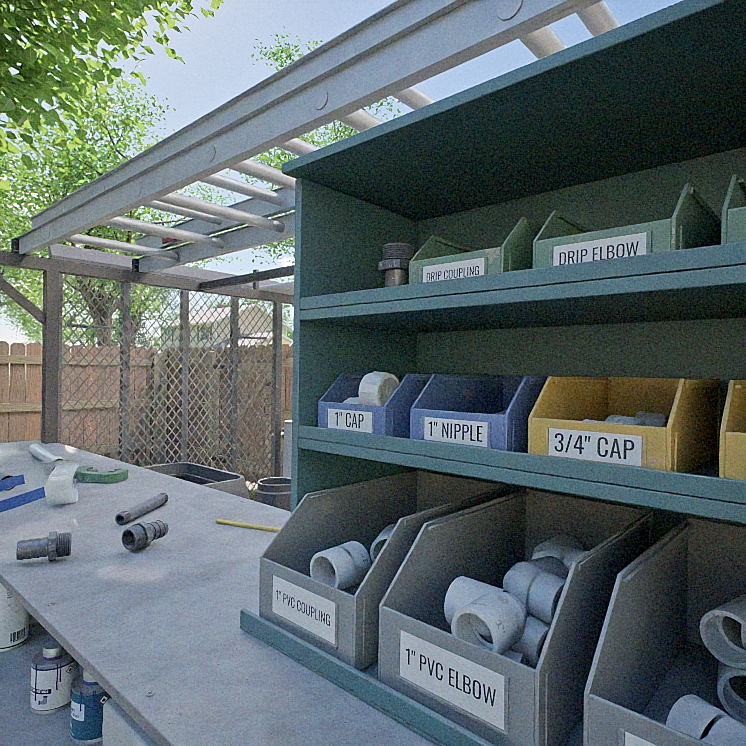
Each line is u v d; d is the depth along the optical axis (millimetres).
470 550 542
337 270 643
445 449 465
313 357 616
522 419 470
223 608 591
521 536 627
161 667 474
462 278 454
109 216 1306
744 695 435
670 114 446
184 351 2341
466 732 366
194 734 389
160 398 6708
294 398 604
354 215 664
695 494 337
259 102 937
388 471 722
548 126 469
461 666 386
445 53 639
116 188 1278
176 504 1036
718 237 478
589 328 601
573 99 423
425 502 733
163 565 717
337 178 602
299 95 821
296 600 508
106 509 994
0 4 5031
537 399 445
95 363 6160
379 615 440
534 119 457
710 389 467
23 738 796
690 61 371
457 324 619
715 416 487
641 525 509
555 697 367
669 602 469
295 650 485
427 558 487
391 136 493
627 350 574
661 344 552
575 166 558
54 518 932
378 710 418
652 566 427
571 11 544
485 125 469
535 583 466
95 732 787
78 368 6062
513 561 613
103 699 792
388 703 410
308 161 560
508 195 652
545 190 632
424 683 408
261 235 1564
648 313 481
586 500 587
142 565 716
